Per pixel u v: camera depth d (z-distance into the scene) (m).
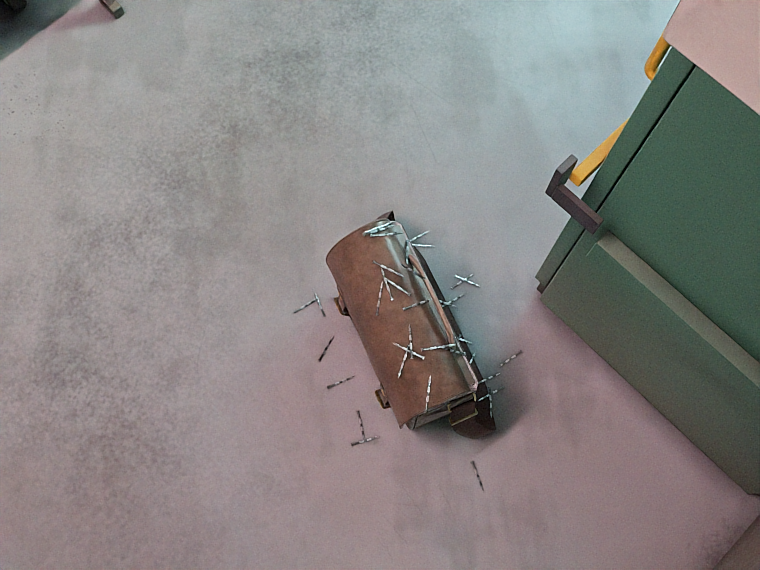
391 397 1.315
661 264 1.078
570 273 1.339
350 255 1.346
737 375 1.071
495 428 1.473
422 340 1.278
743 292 0.971
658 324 1.216
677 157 0.881
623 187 1.013
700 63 0.509
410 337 1.276
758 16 0.447
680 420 1.424
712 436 1.363
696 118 0.810
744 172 0.812
